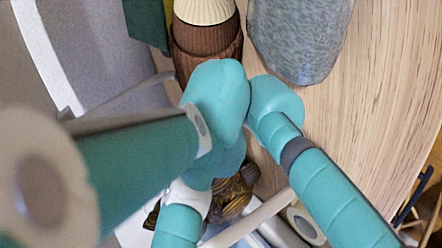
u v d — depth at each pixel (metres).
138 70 0.422
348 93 0.130
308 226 0.240
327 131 0.163
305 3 0.079
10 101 0.113
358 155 0.146
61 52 0.308
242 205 0.292
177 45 0.175
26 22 0.243
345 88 0.130
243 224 0.147
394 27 0.084
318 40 0.088
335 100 0.142
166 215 0.065
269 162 0.263
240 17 0.175
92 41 0.341
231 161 0.084
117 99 0.287
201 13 0.145
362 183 0.154
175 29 0.161
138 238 0.572
